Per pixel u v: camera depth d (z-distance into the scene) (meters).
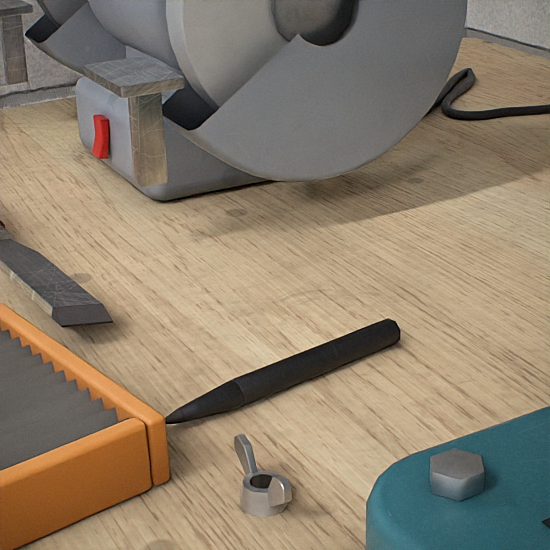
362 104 0.587
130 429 0.373
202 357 0.479
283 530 0.363
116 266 0.576
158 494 0.384
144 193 0.666
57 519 0.362
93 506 0.371
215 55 0.555
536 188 0.666
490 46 1.049
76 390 0.414
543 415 0.362
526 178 0.683
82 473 0.364
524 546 0.298
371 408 0.434
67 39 0.786
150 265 0.576
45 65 0.923
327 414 0.431
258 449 0.409
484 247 0.582
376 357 0.473
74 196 0.682
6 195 0.690
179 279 0.558
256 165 0.570
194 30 0.545
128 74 0.540
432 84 0.604
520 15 1.030
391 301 0.524
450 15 0.594
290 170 0.581
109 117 0.691
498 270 0.553
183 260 0.580
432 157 0.728
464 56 1.010
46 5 0.785
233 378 0.461
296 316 0.513
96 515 0.373
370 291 0.536
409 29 0.585
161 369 0.470
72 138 0.803
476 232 0.602
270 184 0.688
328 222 0.624
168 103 0.592
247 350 0.484
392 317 0.508
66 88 0.939
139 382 0.460
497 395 0.439
